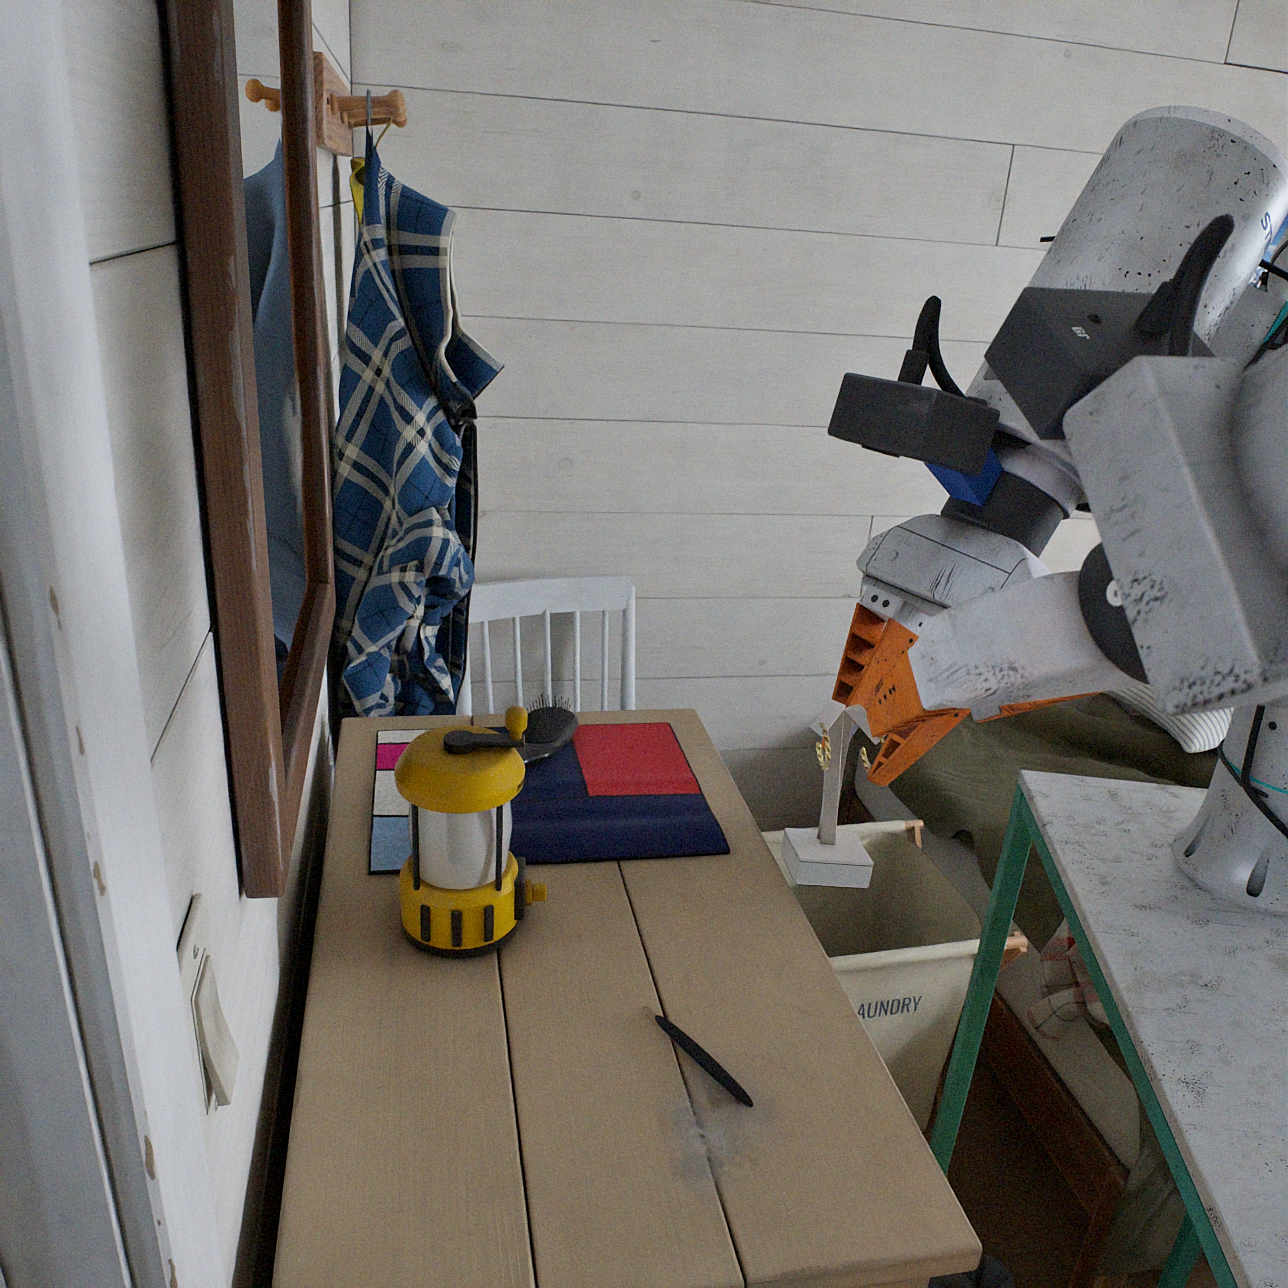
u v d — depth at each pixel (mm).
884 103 2082
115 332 400
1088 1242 1684
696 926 915
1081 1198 1716
